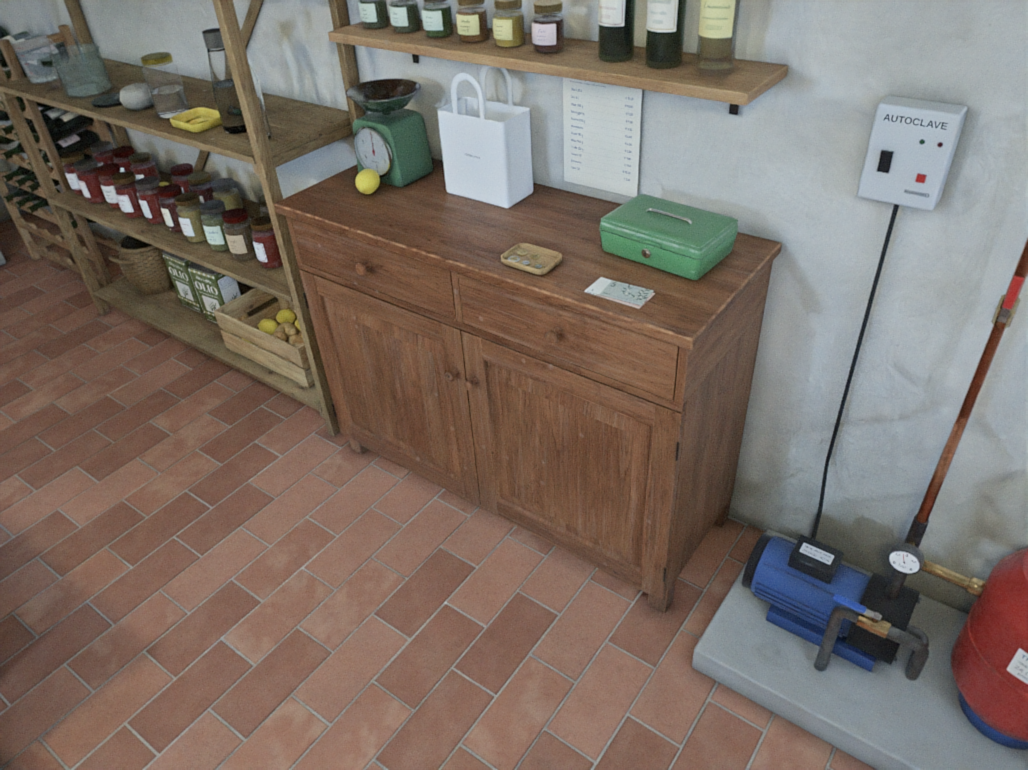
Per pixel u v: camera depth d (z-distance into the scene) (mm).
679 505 1773
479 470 2124
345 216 1919
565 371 1700
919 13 1327
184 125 2228
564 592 2071
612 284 1585
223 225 2520
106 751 1786
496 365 1848
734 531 2209
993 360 1564
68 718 1856
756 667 1780
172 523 2349
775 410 1954
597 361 1624
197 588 2147
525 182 1933
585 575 2113
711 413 1737
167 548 2271
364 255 1918
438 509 2338
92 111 2439
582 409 1739
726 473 2049
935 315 1585
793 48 1478
